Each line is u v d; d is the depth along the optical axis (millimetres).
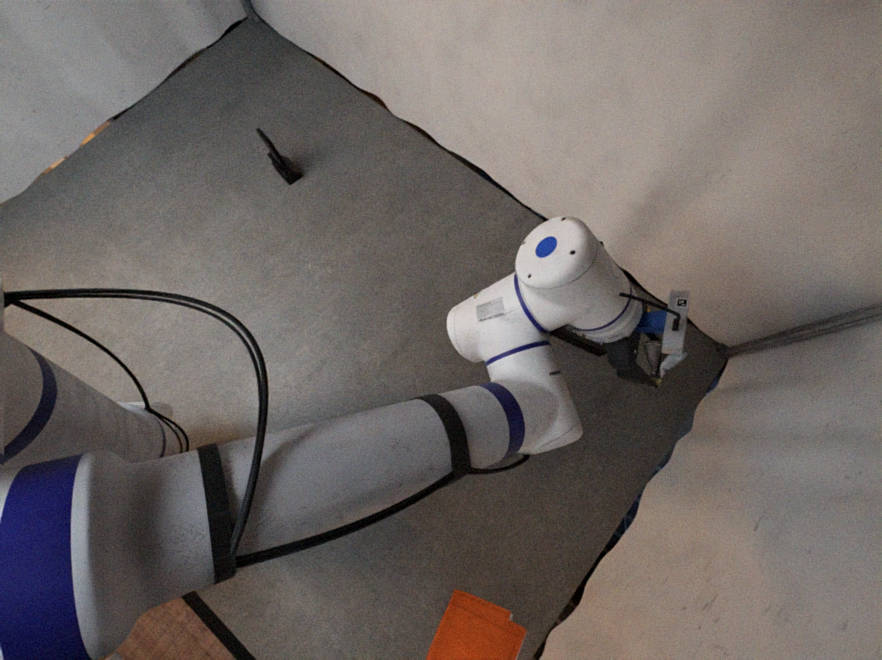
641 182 772
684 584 628
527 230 1081
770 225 669
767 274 752
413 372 974
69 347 989
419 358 984
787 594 480
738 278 808
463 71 880
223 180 1120
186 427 937
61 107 1071
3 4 879
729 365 970
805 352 759
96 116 1149
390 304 1022
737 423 795
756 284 786
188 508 243
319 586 849
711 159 656
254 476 267
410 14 850
